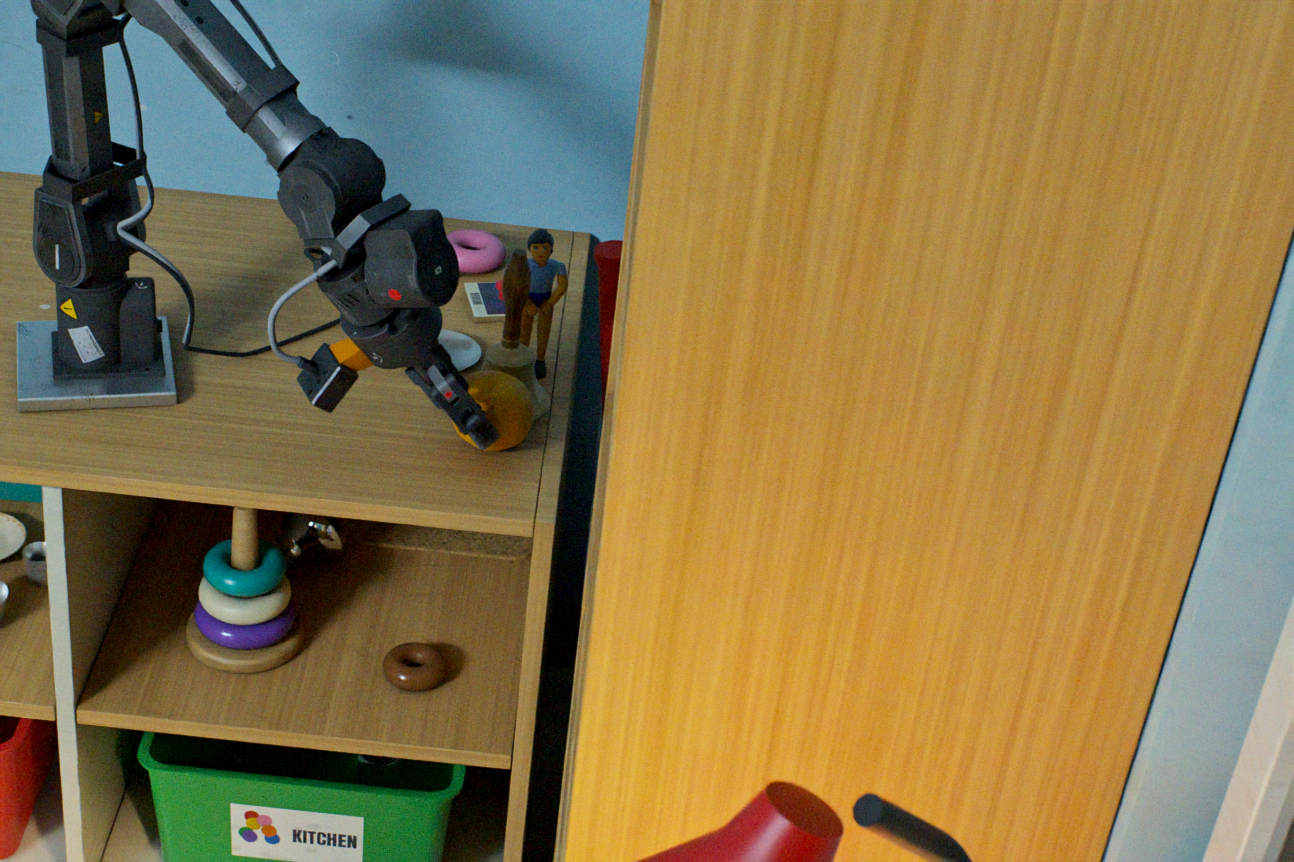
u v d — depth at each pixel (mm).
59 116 1815
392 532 2260
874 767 1080
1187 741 1043
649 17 1513
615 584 1023
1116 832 1095
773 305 936
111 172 1852
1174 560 1002
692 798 1096
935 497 988
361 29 2186
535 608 1895
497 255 2196
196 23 1704
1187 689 1026
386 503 1844
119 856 2176
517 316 1943
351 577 2194
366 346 1778
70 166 1836
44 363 1948
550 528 1846
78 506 1912
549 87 2213
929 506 991
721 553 1010
